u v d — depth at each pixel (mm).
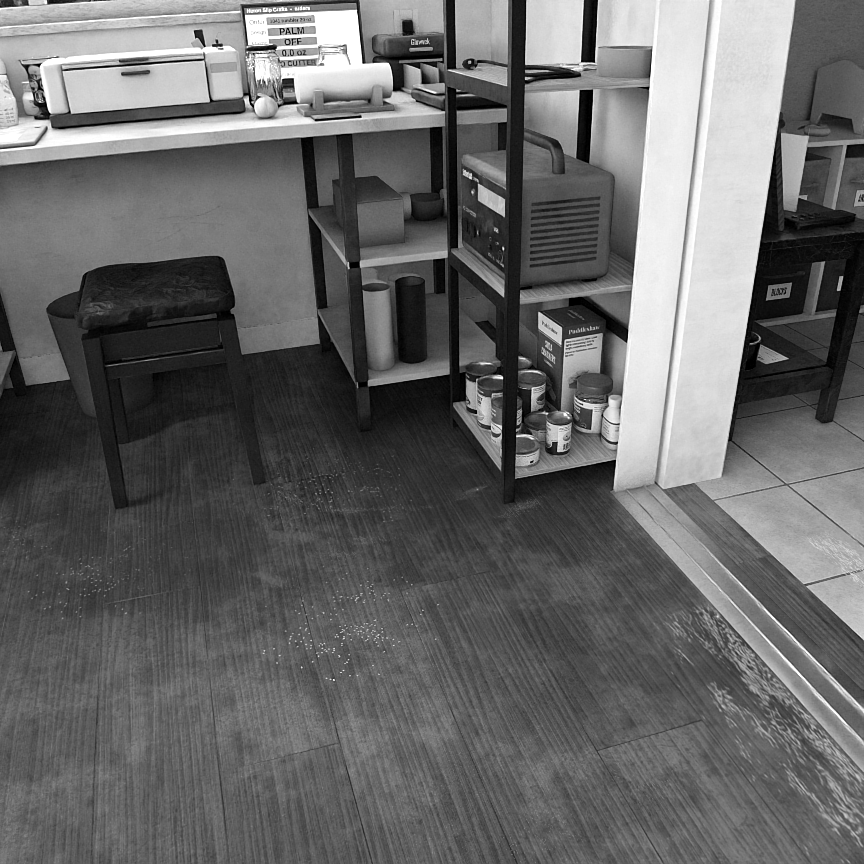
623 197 1782
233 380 1762
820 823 1094
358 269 1893
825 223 1830
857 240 1836
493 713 1286
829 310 2704
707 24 1401
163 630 1471
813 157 2508
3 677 1374
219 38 2133
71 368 2142
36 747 1243
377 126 1727
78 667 1393
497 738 1243
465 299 2678
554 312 1941
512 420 1699
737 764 1185
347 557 1645
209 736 1259
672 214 1536
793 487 1819
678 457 1798
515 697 1314
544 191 1517
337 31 2139
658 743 1225
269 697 1327
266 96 1752
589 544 1660
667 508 1746
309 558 1645
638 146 1687
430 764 1205
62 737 1260
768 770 1173
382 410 2196
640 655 1386
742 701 1289
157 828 1119
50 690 1347
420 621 1476
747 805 1124
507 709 1293
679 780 1166
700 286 1607
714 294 1626
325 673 1371
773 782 1155
